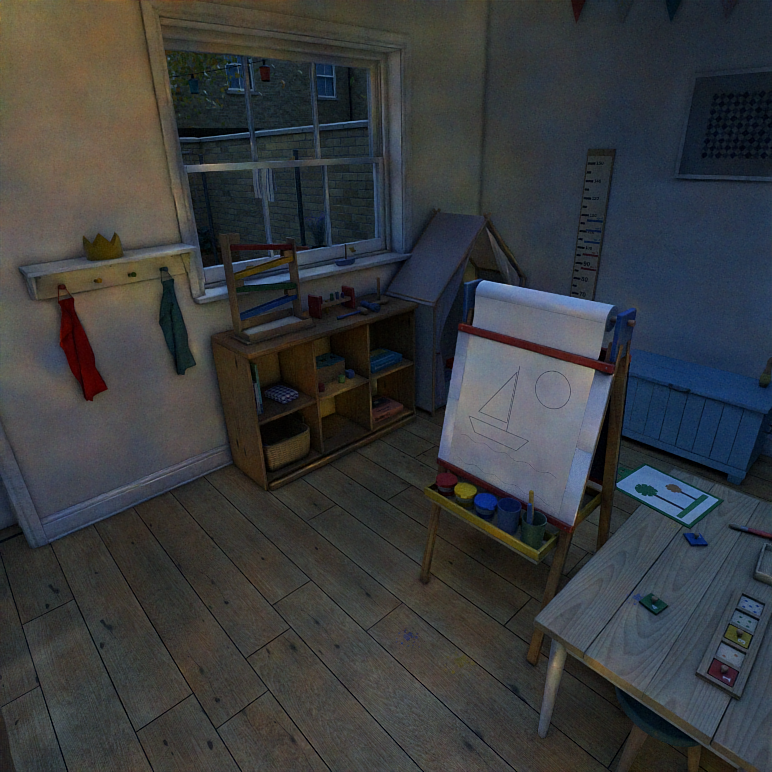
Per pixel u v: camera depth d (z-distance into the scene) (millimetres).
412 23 2815
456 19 3021
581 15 2787
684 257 2791
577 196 3133
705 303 2783
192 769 1411
